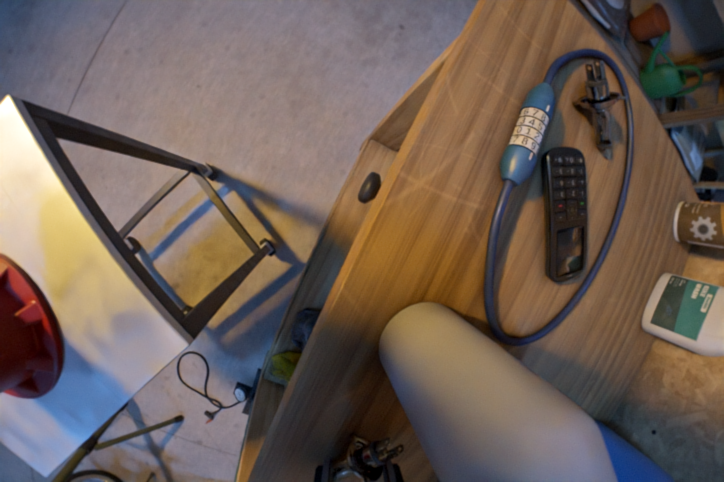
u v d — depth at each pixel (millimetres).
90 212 221
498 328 229
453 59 184
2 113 152
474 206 209
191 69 781
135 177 809
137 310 239
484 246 218
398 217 196
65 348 220
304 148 950
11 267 179
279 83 877
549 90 181
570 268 231
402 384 154
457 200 204
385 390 223
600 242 256
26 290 188
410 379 147
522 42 191
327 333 200
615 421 357
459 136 195
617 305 288
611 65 213
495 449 82
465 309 225
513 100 199
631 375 345
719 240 238
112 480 934
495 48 187
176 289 927
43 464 226
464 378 119
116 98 722
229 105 850
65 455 235
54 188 190
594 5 807
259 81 858
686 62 961
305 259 1032
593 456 70
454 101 188
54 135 204
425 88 421
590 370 300
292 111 911
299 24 840
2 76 536
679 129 1172
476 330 168
